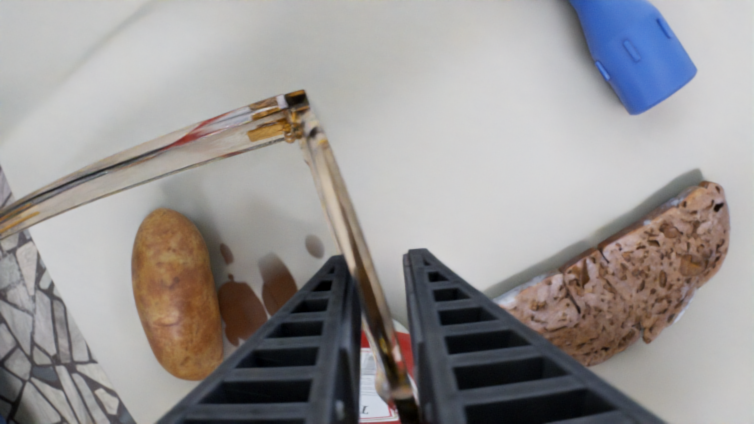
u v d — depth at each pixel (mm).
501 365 62
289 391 63
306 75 304
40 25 320
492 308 76
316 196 311
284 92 307
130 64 315
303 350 71
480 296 81
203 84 311
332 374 62
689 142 284
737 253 286
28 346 1215
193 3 307
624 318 285
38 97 326
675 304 278
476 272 305
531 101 293
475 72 294
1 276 1204
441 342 68
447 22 293
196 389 60
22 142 330
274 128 108
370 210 308
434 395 58
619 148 289
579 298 287
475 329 71
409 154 303
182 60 311
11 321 1215
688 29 277
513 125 295
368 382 219
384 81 300
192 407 56
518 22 289
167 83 314
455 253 306
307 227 313
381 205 307
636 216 292
